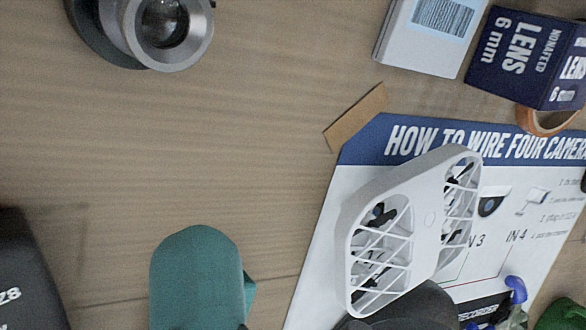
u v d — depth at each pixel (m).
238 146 0.268
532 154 0.455
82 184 0.229
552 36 0.308
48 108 0.207
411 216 0.321
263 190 0.292
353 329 0.054
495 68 0.336
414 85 0.327
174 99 0.235
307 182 0.310
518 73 0.324
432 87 0.338
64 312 0.222
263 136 0.275
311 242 0.336
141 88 0.224
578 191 0.545
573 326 0.628
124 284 0.266
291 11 0.251
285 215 0.312
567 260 0.618
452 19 0.305
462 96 0.361
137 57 0.176
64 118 0.212
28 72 0.197
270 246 0.316
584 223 0.596
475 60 0.346
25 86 0.199
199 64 0.235
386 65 0.305
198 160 0.258
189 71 0.234
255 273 0.319
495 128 0.403
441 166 0.326
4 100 0.197
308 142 0.296
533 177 0.475
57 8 0.194
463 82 0.355
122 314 0.273
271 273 0.328
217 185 0.271
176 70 0.186
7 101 0.198
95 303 0.261
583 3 0.394
